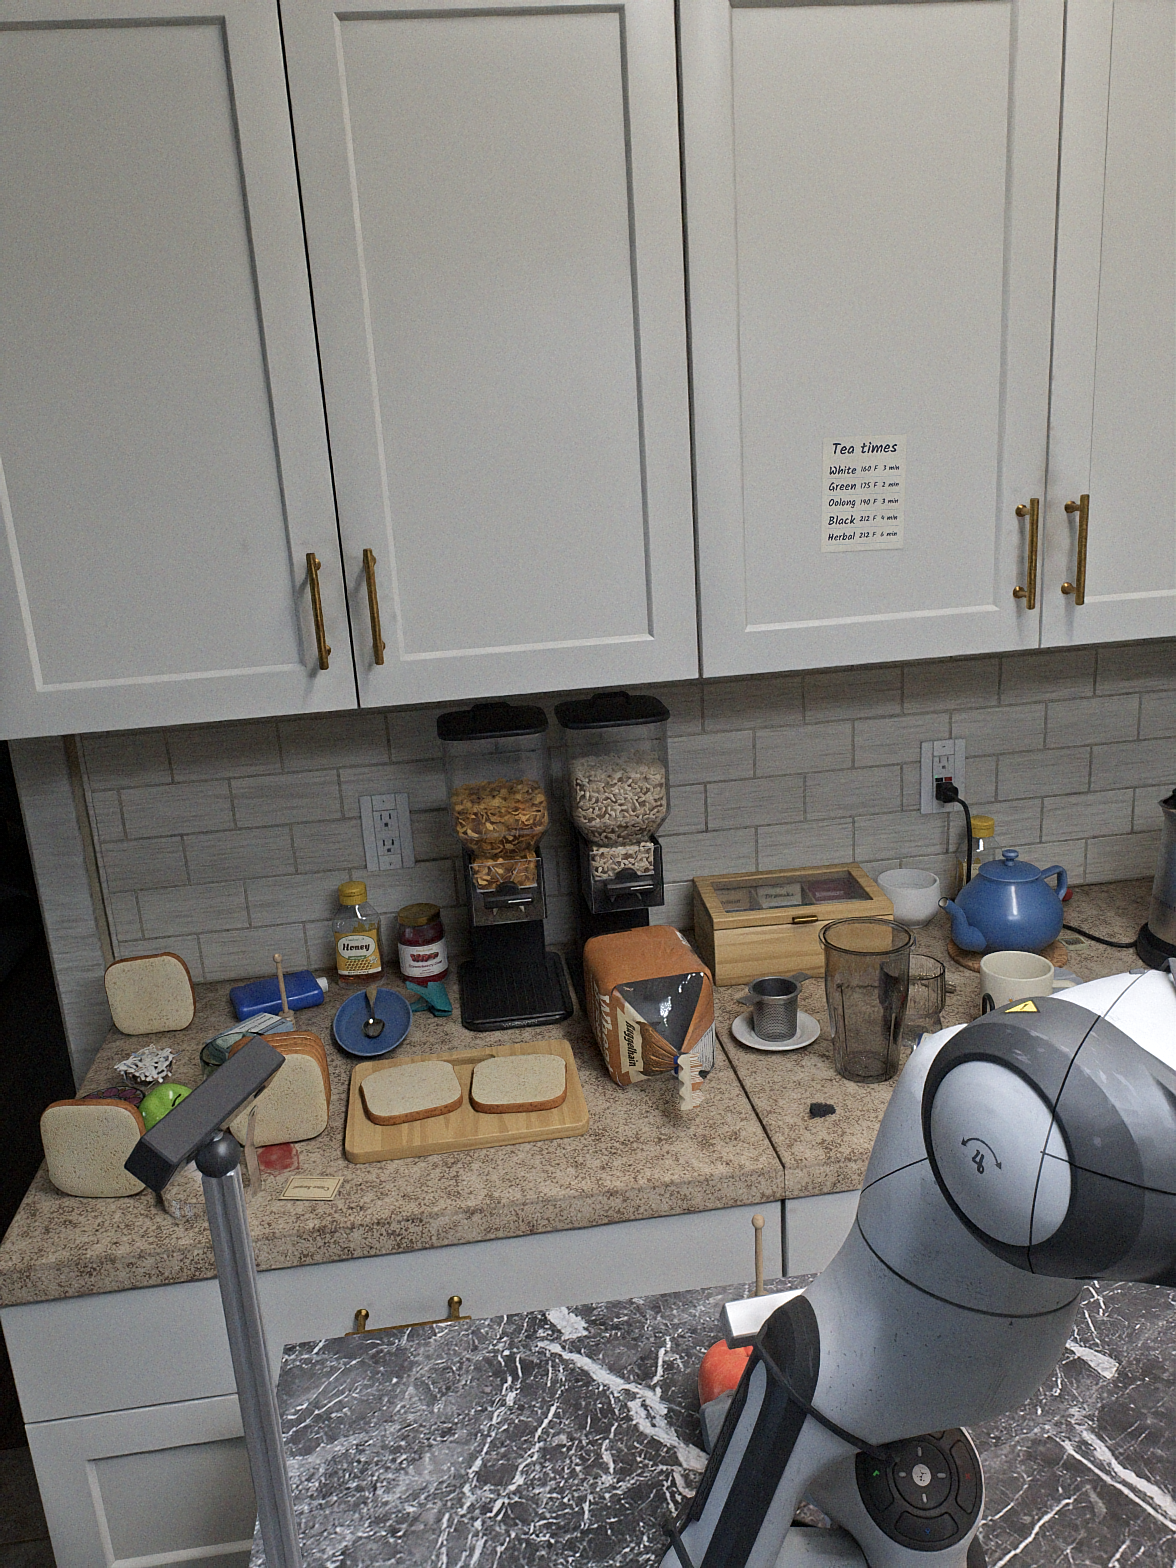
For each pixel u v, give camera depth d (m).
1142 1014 0.467
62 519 1.321
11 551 1.316
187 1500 1.311
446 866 1.807
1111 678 1.864
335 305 1.292
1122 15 1.322
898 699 1.829
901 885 1.896
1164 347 1.424
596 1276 1.293
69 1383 1.246
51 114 1.220
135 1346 1.244
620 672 1.437
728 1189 1.275
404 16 1.235
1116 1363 1.053
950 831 1.898
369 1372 1.098
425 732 1.750
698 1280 1.311
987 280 1.378
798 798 1.851
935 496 1.436
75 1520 1.290
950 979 1.666
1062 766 1.893
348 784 1.756
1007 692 1.849
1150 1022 0.463
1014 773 1.886
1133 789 1.921
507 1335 1.132
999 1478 0.948
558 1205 1.254
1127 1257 0.429
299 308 1.289
